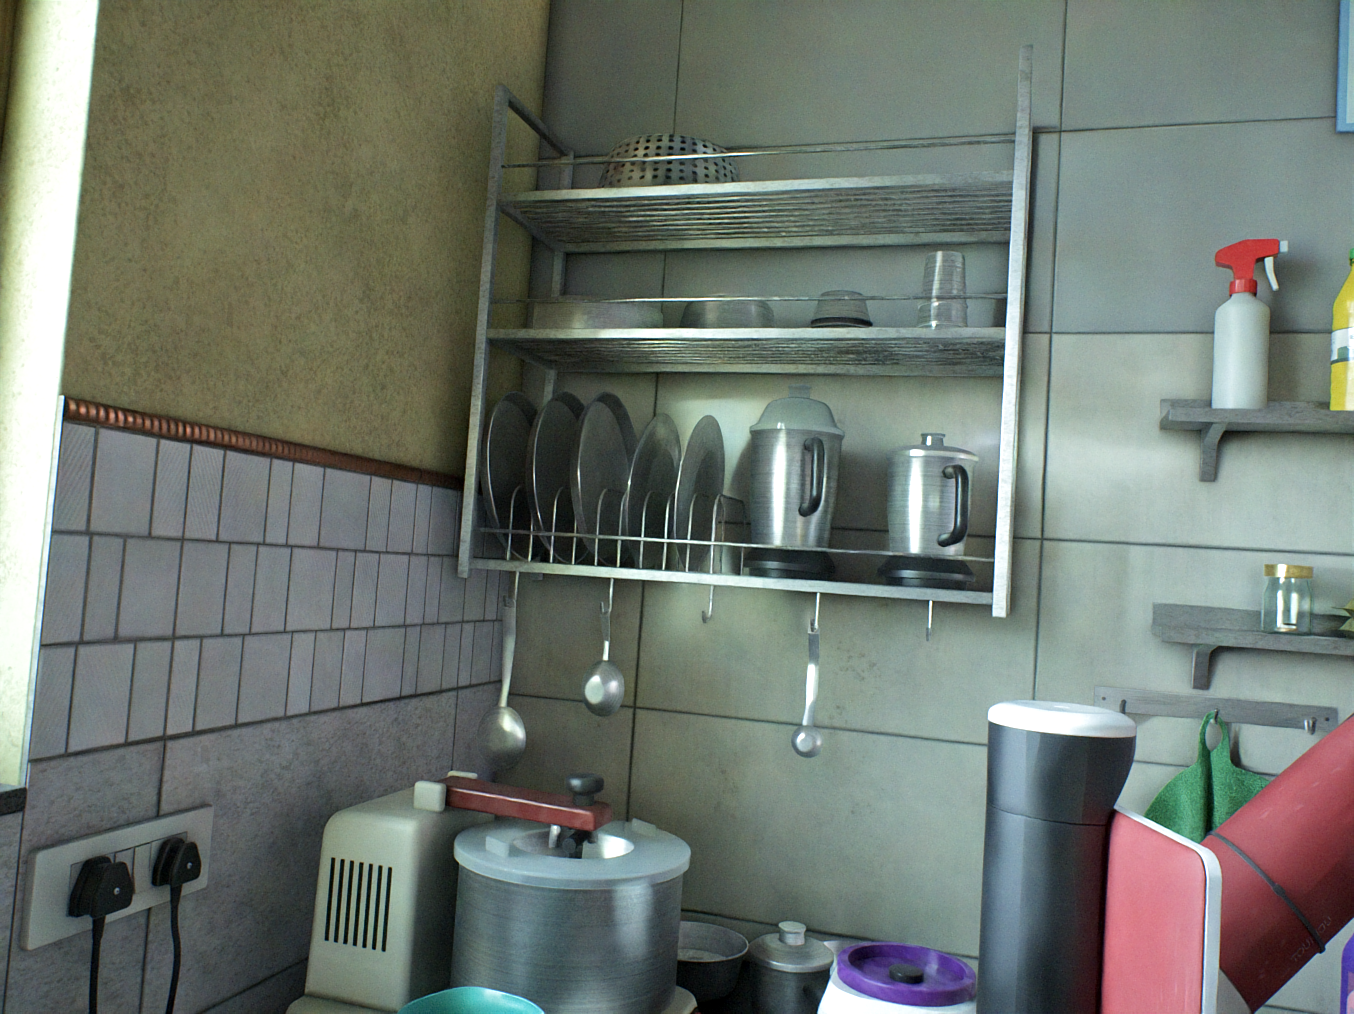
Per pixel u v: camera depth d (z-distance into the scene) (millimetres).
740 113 1779
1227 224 1550
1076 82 1627
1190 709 1515
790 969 1293
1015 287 1377
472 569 1710
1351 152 1511
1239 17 1567
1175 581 1535
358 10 1378
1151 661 1536
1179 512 1540
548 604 1813
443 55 1575
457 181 1628
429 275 1565
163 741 1108
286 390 1278
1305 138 1529
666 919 1184
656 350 1650
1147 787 1525
